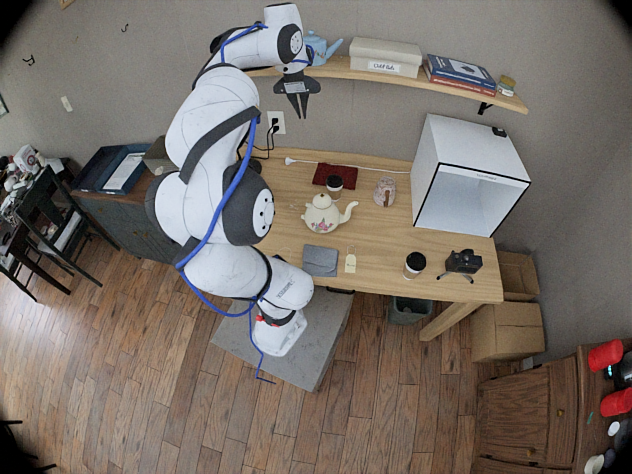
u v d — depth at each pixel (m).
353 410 1.239
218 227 0.340
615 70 0.452
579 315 0.925
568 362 0.602
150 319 1.518
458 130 0.835
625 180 0.672
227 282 0.409
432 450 1.071
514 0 0.473
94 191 1.093
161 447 1.051
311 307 0.968
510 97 0.669
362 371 1.363
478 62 0.700
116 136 1.240
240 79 0.350
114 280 1.674
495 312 1.230
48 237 1.343
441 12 0.599
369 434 1.157
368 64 0.684
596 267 0.861
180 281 1.686
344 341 1.467
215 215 0.323
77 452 0.871
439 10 0.595
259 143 1.190
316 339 0.899
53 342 1.322
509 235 1.389
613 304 0.697
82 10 0.572
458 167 0.722
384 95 0.899
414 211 0.995
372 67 0.689
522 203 1.165
